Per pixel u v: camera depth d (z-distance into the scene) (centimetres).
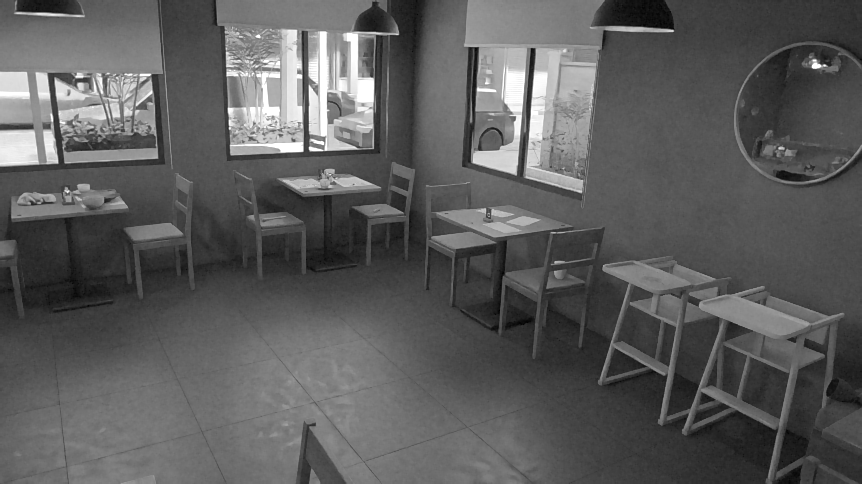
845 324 300.2
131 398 333.5
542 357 403.2
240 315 445.5
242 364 376.1
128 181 496.6
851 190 290.6
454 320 454.3
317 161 579.7
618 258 418.3
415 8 590.6
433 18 568.3
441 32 560.3
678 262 378.3
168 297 471.2
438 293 505.1
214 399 336.9
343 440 306.7
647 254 397.5
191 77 500.9
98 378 351.7
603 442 314.5
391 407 337.7
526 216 456.0
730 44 332.5
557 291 397.3
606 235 424.9
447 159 577.6
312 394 346.8
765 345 304.3
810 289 312.7
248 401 336.7
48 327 411.4
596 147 422.6
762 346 290.5
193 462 284.3
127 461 282.3
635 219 402.2
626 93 395.5
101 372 358.3
